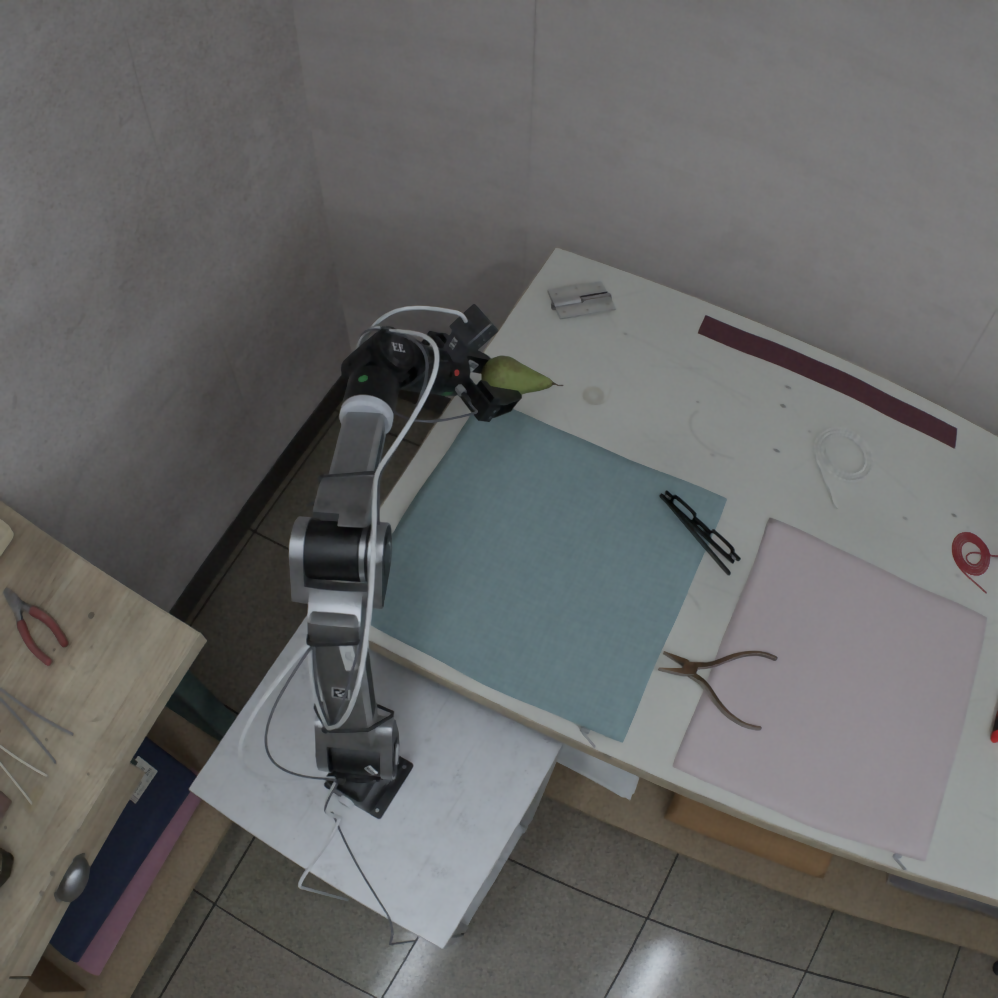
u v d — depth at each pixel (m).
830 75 0.981
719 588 1.064
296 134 1.560
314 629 0.754
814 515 1.121
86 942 1.235
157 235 1.321
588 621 1.040
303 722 1.059
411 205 1.666
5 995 0.845
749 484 1.149
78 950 1.219
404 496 1.143
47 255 1.090
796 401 1.230
